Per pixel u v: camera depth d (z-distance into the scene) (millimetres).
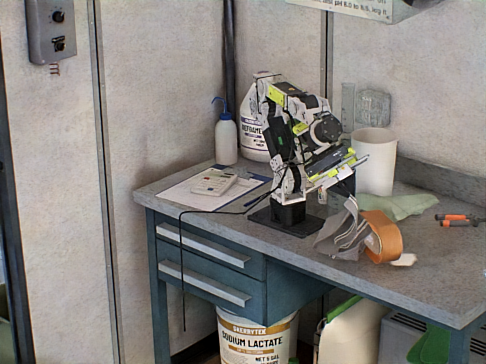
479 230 2992
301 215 3039
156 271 3407
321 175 2827
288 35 3508
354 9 3281
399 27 3188
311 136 2768
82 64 3237
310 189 2856
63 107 3225
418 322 3130
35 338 3379
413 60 3190
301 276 3205
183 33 3530
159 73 3495
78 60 3221
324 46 3412
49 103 3179
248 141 3493
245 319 3428
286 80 2967
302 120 2790
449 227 3015
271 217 3046
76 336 3516
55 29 3048
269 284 3093
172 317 3861
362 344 3223
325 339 3202
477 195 3141
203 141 3743
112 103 3372
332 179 2820
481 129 3095
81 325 3521
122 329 3672
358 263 2819
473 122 3107
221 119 3436
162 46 3473
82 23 3194
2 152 3102
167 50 3495
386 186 3174
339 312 3189
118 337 3670
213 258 3188
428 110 3207
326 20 3375
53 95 3183
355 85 3376
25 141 3147
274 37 3554
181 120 3631
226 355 3550
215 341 4082
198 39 3591
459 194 3187
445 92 3144
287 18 3488
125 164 3485
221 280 3193
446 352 2944
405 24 3169
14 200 3174
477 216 3080
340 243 2828
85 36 3217
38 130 3174
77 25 3182
